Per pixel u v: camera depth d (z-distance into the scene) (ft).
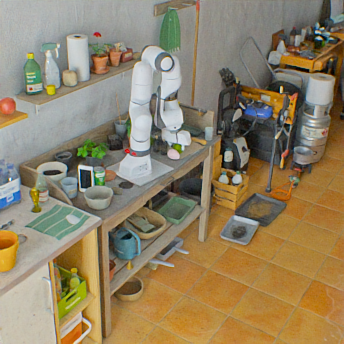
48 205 8.426
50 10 8.667
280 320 10.417
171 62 8.780
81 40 8.858
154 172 9.753
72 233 7.772
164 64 8.702
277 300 10.927
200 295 10.974
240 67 16.045
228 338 9.946
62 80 9.208
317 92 15.519
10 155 8.867
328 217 13.827
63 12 8.937
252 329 10.174
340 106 21.191
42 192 8.297
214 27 13.812
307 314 10.594
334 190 15.122
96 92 10.350
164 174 9.758
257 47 15.621
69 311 8.594
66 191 8.792
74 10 9.148
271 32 17.370
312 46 18.459
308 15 20.100
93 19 9.643
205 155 11.320
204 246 12.495
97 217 8.172
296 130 16.642
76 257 8.823
